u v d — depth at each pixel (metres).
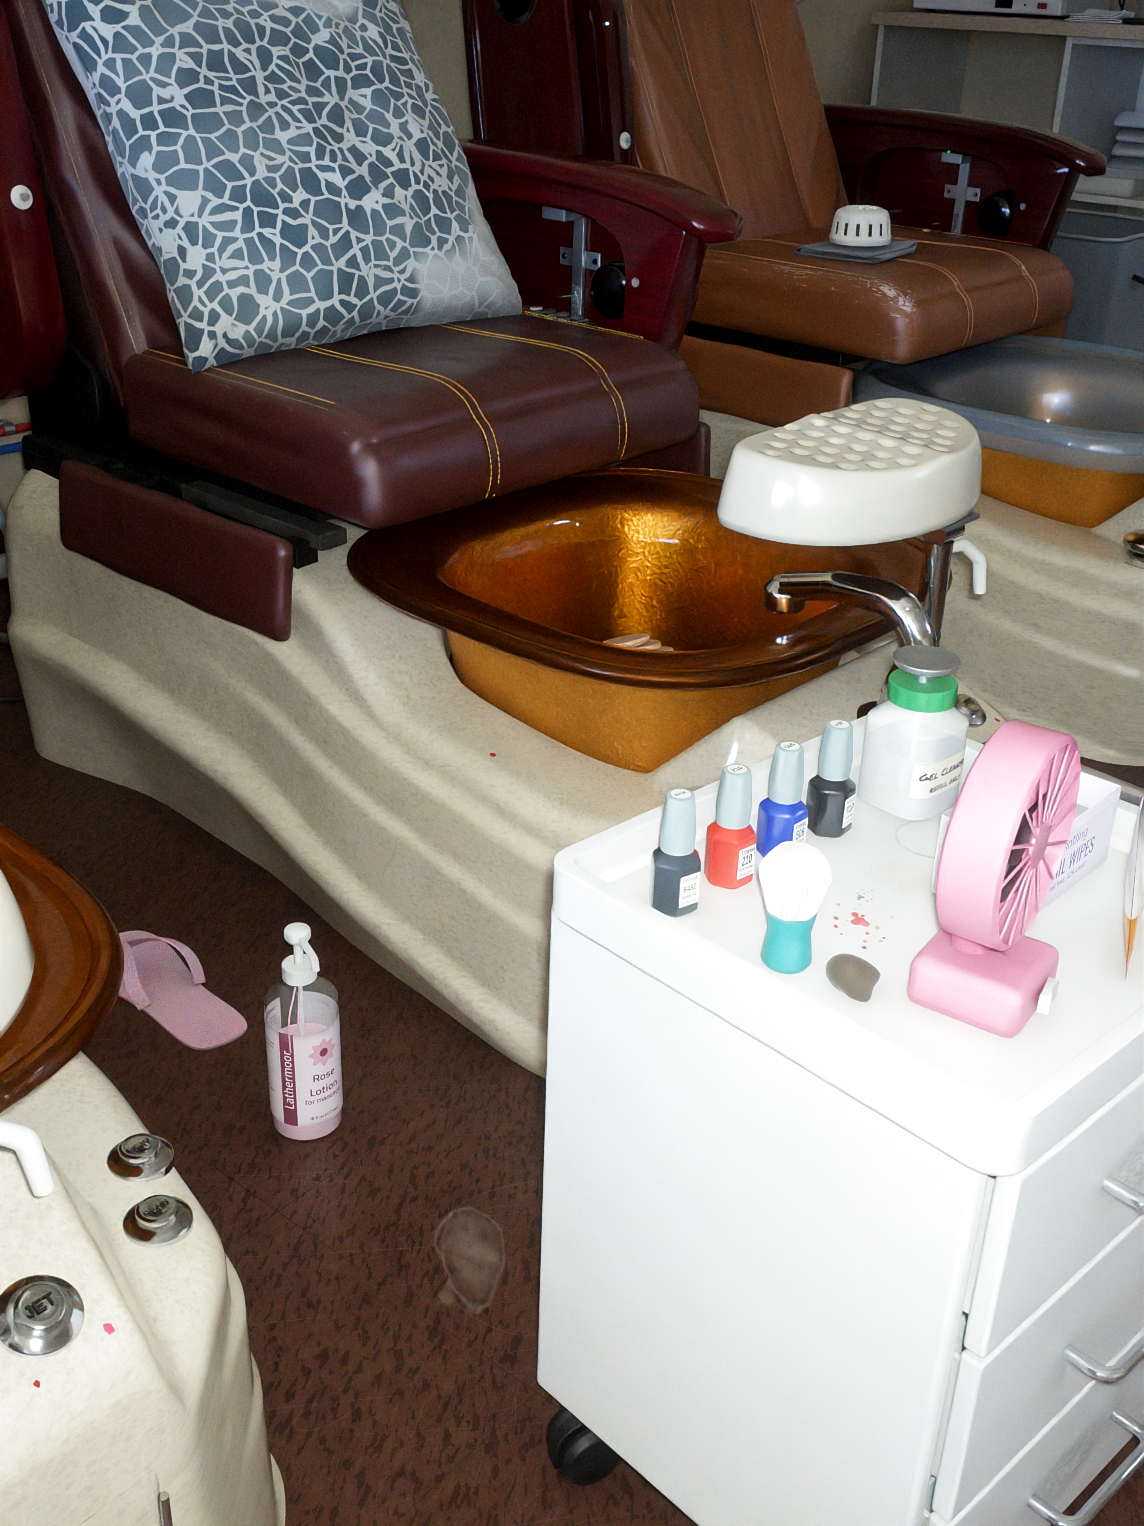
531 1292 1.350
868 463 1.411
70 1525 0.860
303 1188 1.454
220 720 1.861
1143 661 2.233
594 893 0.940
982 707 1.626
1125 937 0.911
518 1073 1.614
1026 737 0.819
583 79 2.469
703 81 2.623
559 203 1.991
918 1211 0.826
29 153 1.741
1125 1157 0.891
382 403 1.614
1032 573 2.277
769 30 2.747
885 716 1.069
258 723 1.801
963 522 1.487
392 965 1.739
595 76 2.452
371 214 1.817
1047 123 4.620
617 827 1.006
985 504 2.364
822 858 0.891
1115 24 3.900
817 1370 0.925
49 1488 0.840
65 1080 1.131
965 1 4.271
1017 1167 0.779
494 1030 1.625
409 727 1.628
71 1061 1.149
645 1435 1.081
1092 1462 1.069
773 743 1.480
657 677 1.418
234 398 1.672
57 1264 0.890
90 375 1.829
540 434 1.712
